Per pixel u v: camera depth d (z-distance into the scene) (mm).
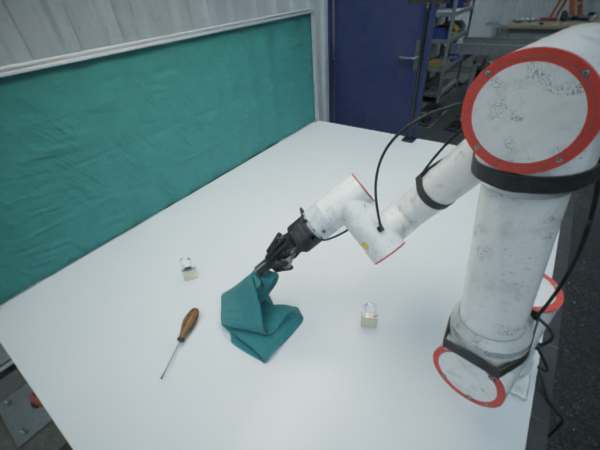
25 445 1314
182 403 683
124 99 1048
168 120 1197
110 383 729
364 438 608
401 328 790
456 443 592
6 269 934
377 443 600
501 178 343
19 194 900
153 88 1112
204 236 1134
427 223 1106
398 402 655
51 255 1015
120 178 1119
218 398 686
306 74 1772
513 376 498
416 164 1445
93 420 668
